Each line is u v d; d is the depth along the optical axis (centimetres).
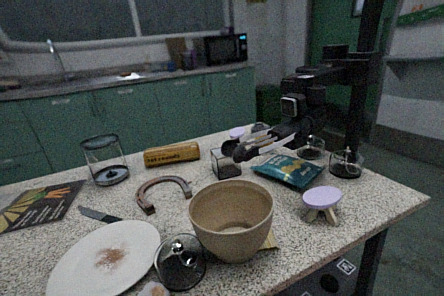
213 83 239.2
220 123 259.1
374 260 68.1
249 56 309.3
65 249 51.6
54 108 187.7
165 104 225.3
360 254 127.4
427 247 129.4
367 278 71.9
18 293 44.3
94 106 199.7
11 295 44.4
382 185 62.4
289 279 41.4
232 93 252.7
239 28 290.4
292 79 61.4
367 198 58.2
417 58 165.6
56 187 75.5
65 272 44.8
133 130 220.8
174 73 217.1
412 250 127.7
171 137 239.6
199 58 254.6
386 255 125.6
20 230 58.9
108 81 200.0
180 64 247.5
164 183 72.8
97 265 46.0
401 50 198.9
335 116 286.0
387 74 213.2
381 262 122.2
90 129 204.5
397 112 214.0
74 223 59.3
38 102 182.0
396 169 199.4
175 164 83.9
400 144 218.7
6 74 213.9
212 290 40.1
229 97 252.8
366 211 54.1
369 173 68.1
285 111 55.2
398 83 207.0
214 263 45.0
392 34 201.6
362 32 68.8
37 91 179.6
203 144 98.4
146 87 212.6
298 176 64.0
